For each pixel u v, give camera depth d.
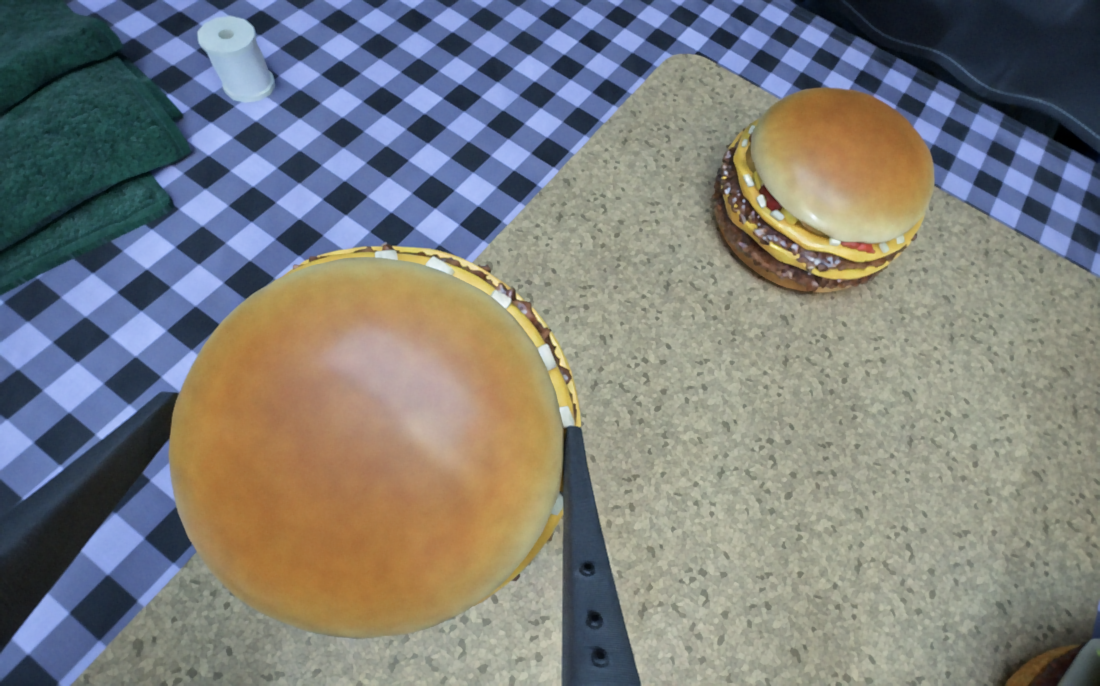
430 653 0.215
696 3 0.401
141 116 0.285
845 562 0.247
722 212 0.298
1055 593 0.252
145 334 0.257
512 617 0.223
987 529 0.261
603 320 0.283
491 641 0.219
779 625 0.233
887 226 0.258
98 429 0.238
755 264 0.292
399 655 0.214
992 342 0.305
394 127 0.323
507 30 0.367
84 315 0.257
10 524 0.100
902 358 0.294
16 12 0.284
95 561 0.218
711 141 0.343
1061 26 0.344
